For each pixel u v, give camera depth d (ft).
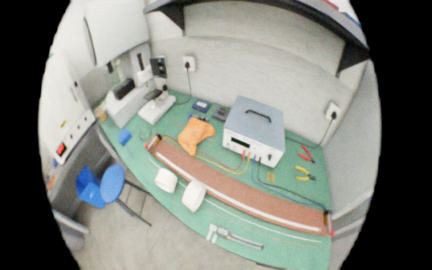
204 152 1.856
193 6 1.616
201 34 1.919
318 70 1.178
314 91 1.392
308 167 1.492
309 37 1.021
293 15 0.993
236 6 1.350
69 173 2.183
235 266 2.252
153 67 1.894
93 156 3.592
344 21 0.292
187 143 1.861
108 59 1.486
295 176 1.443
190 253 2.563
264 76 1.823
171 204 1.329
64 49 0.894
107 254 1.845
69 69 1.261
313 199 1.132
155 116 2.261
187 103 2.746
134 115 2.549
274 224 1.066
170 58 2.611
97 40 1.110
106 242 2.132
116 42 1.517
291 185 1.366
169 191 1.406
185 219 1.214
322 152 1.624
